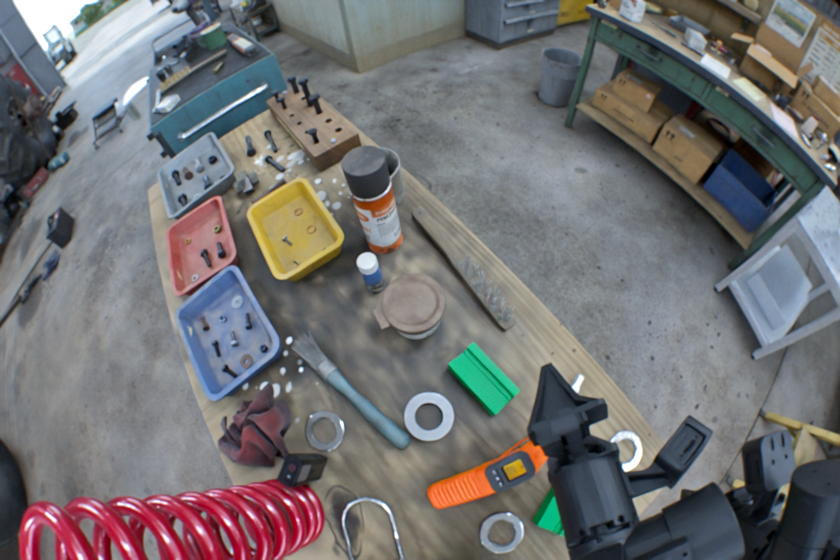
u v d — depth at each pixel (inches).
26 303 69.94
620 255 59.16
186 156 31.02
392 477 16.93
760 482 5.30
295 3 98.51
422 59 98.88
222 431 18.61
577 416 7.85
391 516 15.56
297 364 20.48
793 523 3.24
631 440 16.12
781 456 5.27
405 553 14.75
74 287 69.49
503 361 19.52
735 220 51.63
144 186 84.83
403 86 90.96
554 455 8.26
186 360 21.11
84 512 5.09
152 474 45.87
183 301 23.49
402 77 93.71
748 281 46.38
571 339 19.66
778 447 5.46
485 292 20.95
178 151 34.59
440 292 19.16
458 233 24.00
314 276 23.38
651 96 56.92
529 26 96.75
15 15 111.60
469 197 68.41
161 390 53.97
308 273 23.26
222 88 32.74
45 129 111.62
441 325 20.93
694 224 60.94
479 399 17.93
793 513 3.39
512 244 62.33
